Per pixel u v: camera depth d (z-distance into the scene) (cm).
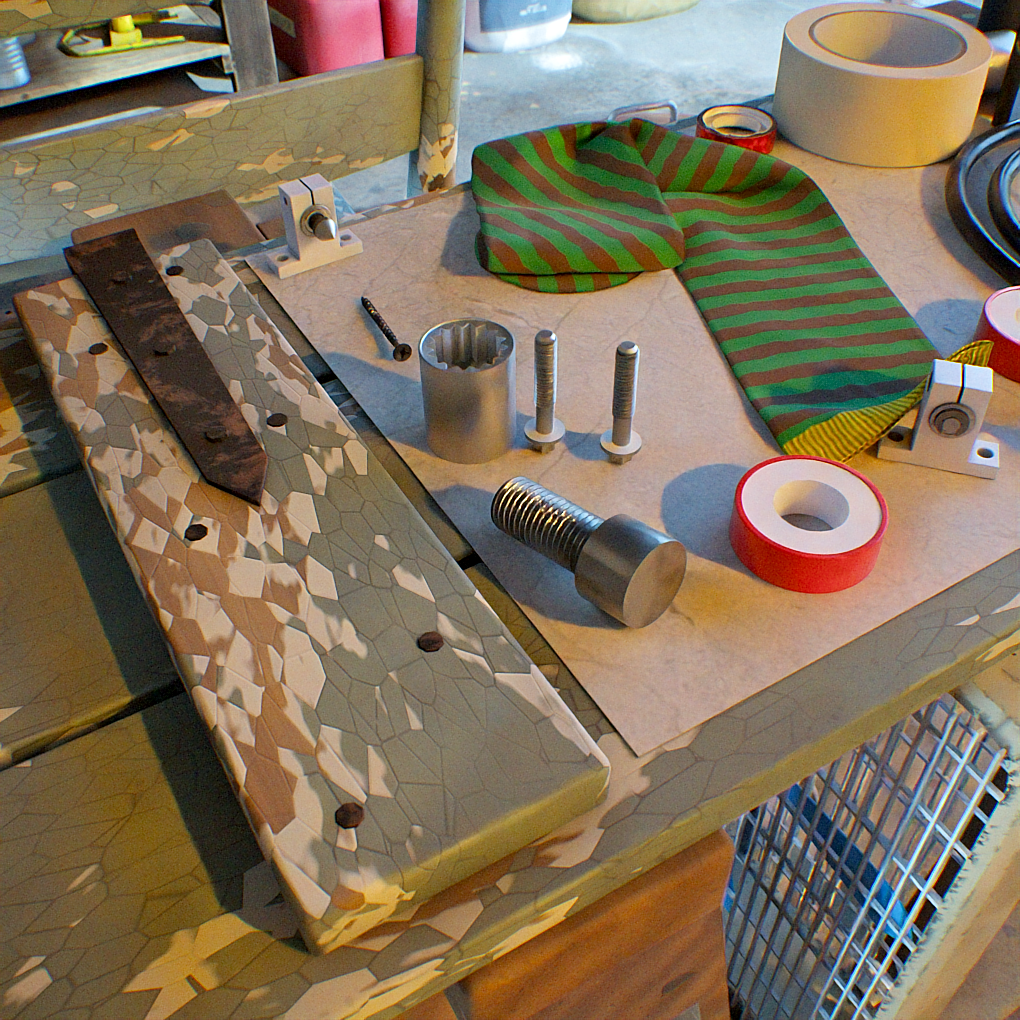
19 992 26.3
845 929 68.7
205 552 34.5
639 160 52.5
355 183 198.5
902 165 56.0
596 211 51.1
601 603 33.2
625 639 34.0
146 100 227.2
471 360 40.3
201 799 30.2
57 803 30.2
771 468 37.1
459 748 29.1
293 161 64.0
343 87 62.5
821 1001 74.7
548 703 30.1
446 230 52.1
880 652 33.5
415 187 72.1
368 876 26.5
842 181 55.2
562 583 35.7
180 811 30.0
